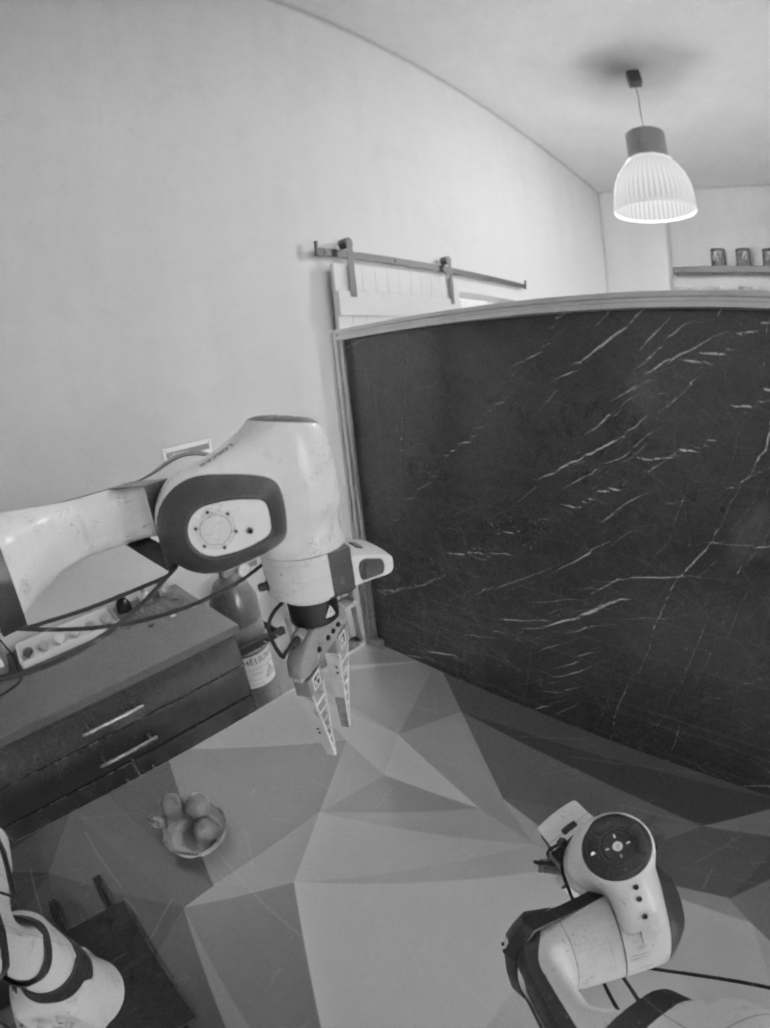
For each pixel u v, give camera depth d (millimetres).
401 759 1047
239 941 623
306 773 1024
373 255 2163
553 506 946
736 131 2366
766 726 716
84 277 1291
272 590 456
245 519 380
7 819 943
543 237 3497
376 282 2187
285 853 812
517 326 866
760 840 641
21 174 1013
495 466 1016
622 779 886
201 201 1514
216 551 376
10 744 957
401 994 528
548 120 2776
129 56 1086
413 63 2062
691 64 1691
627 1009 194
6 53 778
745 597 705
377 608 1482
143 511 453
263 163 1648
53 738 1051
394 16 1590
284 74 1562
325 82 1723
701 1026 146
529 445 940
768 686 702
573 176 3835
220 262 1648
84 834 822
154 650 1320
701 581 761
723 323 600
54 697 1094
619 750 968
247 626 1819
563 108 2559
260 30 1394
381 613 1476
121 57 1068
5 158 953
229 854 807
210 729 1443
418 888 721
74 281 1270
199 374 1704
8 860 423
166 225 1447
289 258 1871
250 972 566
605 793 861
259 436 392
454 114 2427
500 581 1106
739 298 552
